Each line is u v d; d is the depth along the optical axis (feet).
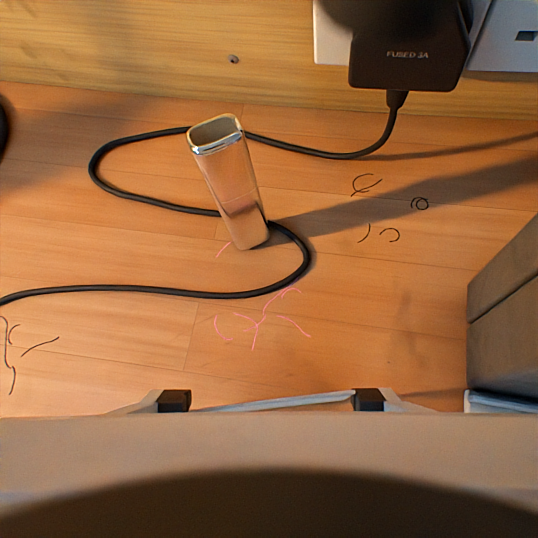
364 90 0.963
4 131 1.082
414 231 0.917
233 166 0.658
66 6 0.898
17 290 0.958
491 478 0.288
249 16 0.841
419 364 0.828
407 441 0.336
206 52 0.939
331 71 0.929
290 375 0.844
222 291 0.913
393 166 0.972
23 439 0.344
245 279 0.917
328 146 1.005
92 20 0.918
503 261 0.675
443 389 0.810
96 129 1.081
